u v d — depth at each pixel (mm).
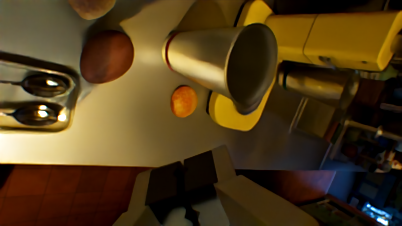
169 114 412
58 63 278
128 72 338
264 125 633
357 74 504
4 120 260
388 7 569
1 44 242
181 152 462
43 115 280
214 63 245
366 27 313
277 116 664
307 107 1043
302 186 3680
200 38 278
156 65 364
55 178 1168
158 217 59
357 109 1172
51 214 1215
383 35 297
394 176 5975
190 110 418
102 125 339
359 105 1172
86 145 333
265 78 295
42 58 267
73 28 277
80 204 1302
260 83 298
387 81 1197
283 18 415
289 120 721
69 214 1279
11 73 251
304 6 574
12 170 1038
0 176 1017
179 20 364
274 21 428
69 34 276
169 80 389
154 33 345
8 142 272
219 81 247
